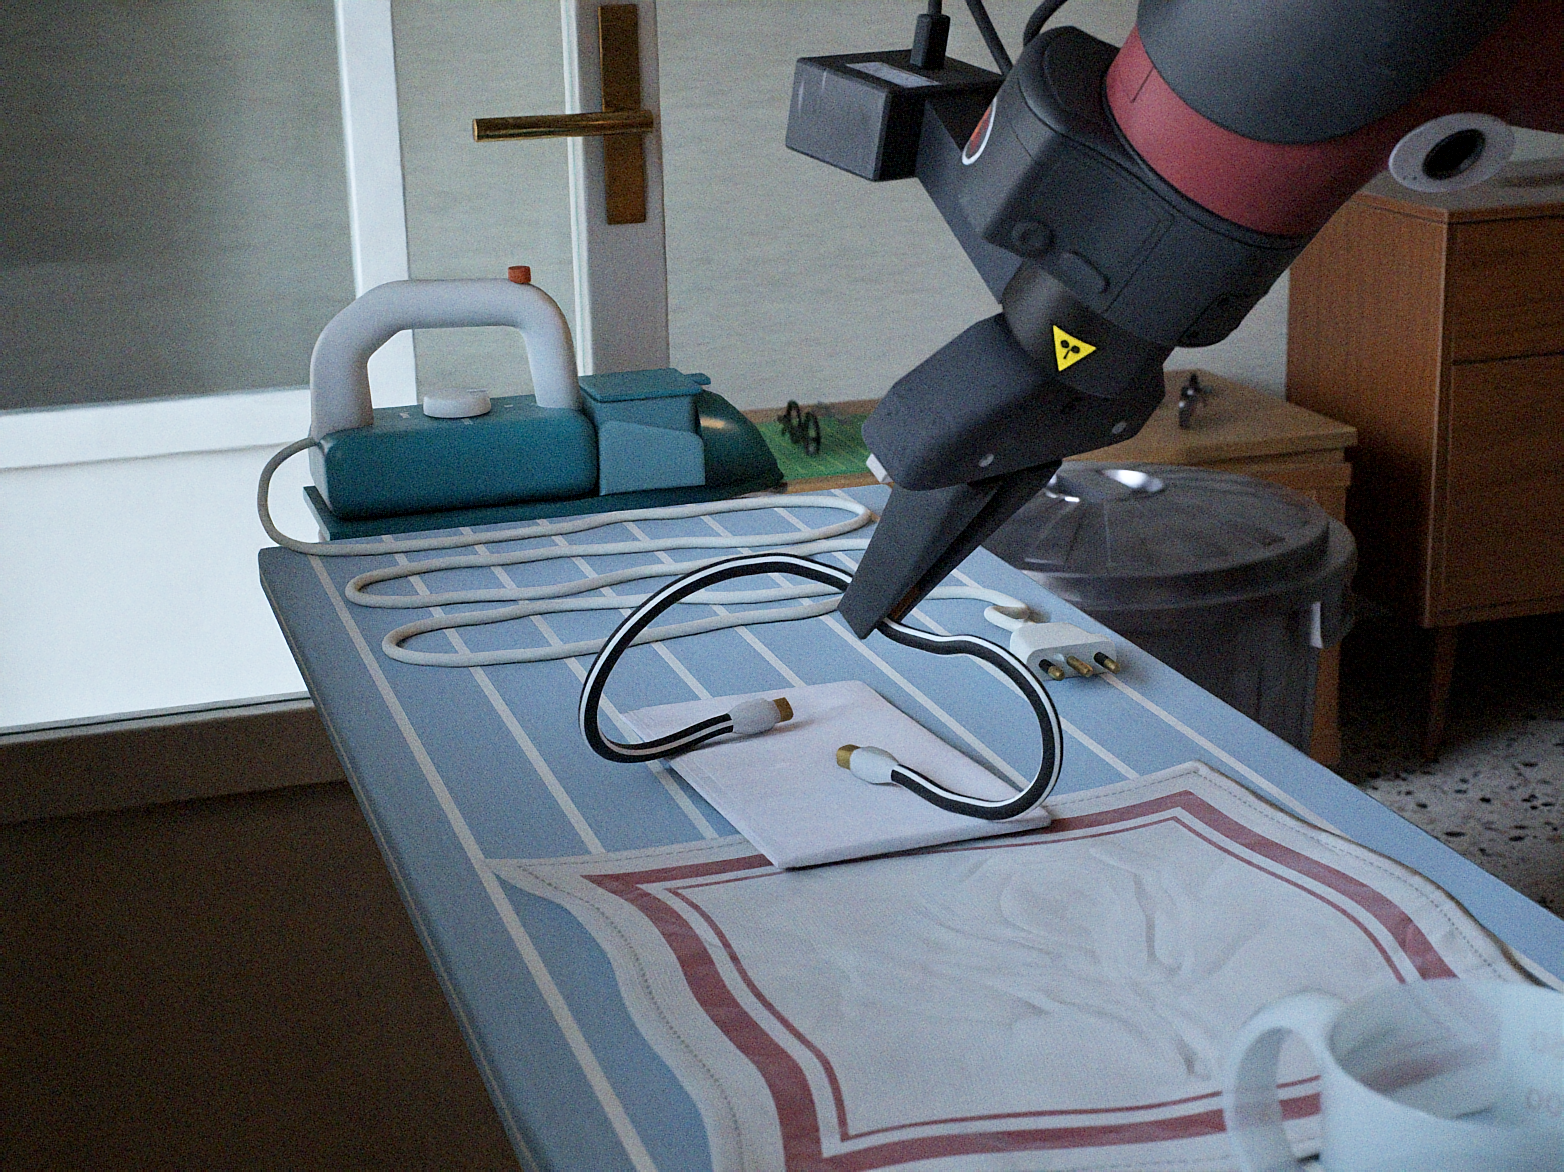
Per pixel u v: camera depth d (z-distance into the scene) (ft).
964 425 2.657
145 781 5.363
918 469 2.678
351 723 3.476
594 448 4.635
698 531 4.427
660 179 5.372
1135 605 7.453
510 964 2.698
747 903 2.836
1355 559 7.986
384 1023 5.740
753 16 10.706
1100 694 3.517
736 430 4.773
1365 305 11.147
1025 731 3.376
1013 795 3.081
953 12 10.980
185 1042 5.602
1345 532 8.191
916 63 2.852
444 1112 5.845
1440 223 10.510
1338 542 8.086
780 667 3.669
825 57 2.839
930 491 2.838
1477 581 10.974
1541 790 10.867
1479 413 10.754
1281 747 3.292
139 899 5.484
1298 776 3.188
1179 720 3.404
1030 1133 2.309
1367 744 11.475
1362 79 2.314
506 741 3.387
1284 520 7.942
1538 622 12.750
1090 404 2.772
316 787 5.544
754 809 3.057
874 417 2.704
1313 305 11.585
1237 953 2.677
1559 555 11.074
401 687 3.622
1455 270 10.540
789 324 11.116
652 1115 2.365
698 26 10.643
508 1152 5.924
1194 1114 2.330
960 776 3.157
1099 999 2.577
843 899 2.838
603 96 5.274
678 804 3.145
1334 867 2.894
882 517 2.942
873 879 2.894
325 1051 5.713
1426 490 10.831
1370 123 2.354
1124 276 2.534
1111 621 7.454
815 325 11.155
